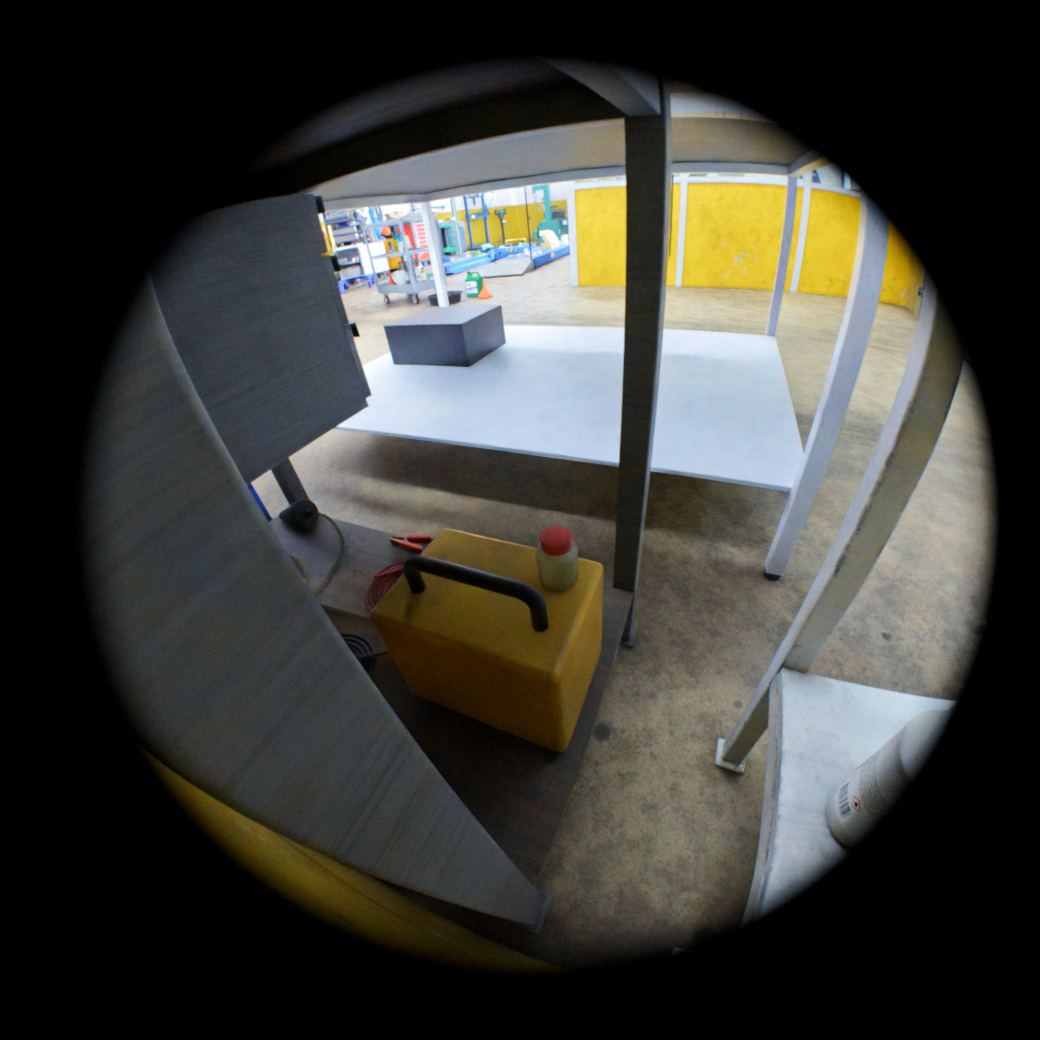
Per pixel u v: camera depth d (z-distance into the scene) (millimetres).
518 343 1766
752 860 488
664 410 1099
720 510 1099
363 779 99
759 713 488
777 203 3161
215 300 432
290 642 73
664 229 370
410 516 1204
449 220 11310
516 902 312
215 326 441
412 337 1572
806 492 733
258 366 506
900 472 257
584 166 1395
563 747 478
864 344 551
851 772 294
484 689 450
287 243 498
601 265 4120
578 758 494
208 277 415
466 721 545
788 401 1092
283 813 75
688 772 600
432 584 483
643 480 556
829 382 614
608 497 1191
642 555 990
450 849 159
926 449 240
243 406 499
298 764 78
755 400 1109
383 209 10167
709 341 1583
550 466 1360
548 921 460
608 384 1285
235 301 455
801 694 390
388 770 109
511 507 1195
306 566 827
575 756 496
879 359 1991
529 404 1212
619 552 658
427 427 1147
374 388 1471
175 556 51
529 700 420
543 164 1259
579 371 1405
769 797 339
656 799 574
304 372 574
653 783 593
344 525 930
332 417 639
